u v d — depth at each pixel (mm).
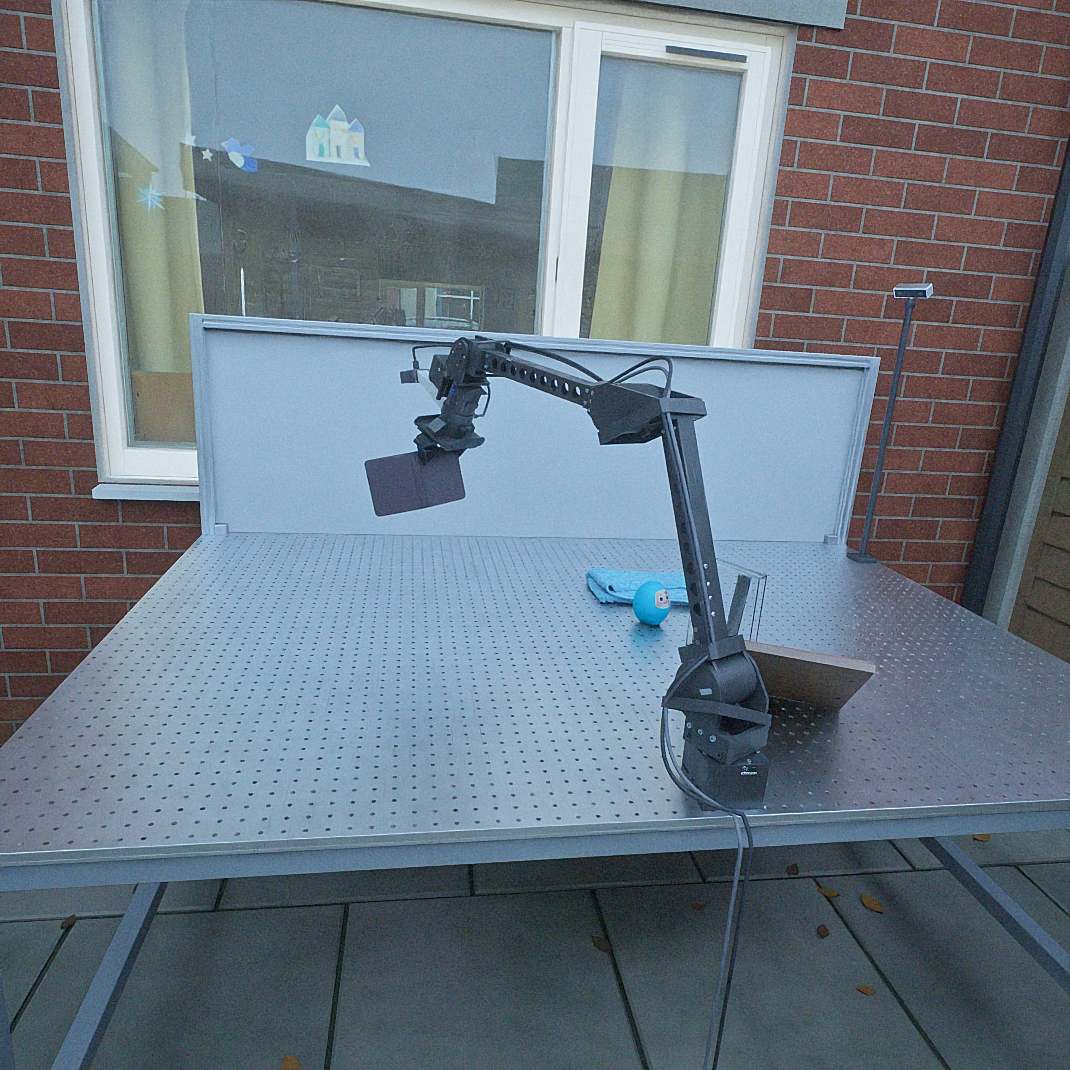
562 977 1611
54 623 2089
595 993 1578
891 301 2188
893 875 1992
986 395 2318
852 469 2196
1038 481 2319
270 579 1666
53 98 1748
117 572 2076
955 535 2442
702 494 981
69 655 2121
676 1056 1453
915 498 2382
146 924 1423
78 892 1754
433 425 1375
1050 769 1110
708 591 968
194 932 1665
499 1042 1457
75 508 2012
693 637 1046
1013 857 2092
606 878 1911
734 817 929
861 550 2109
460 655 1355
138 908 1435
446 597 1629
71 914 1694
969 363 2279
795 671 1074
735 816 931
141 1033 1428
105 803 899
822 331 2182
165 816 883
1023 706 1304
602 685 1277
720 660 966
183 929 1671
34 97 1742
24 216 1806
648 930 1753
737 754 947
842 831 1003
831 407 2163
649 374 2049
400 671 1279
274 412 1920
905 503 2382
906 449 2329
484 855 922
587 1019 1518
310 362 1900
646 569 1910
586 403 1097
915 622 1667
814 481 2220
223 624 1418
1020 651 1544
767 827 981
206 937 1654
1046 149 2130
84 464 1984
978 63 2036
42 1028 1425
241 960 1602
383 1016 1494
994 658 1500
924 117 2055
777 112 2049
